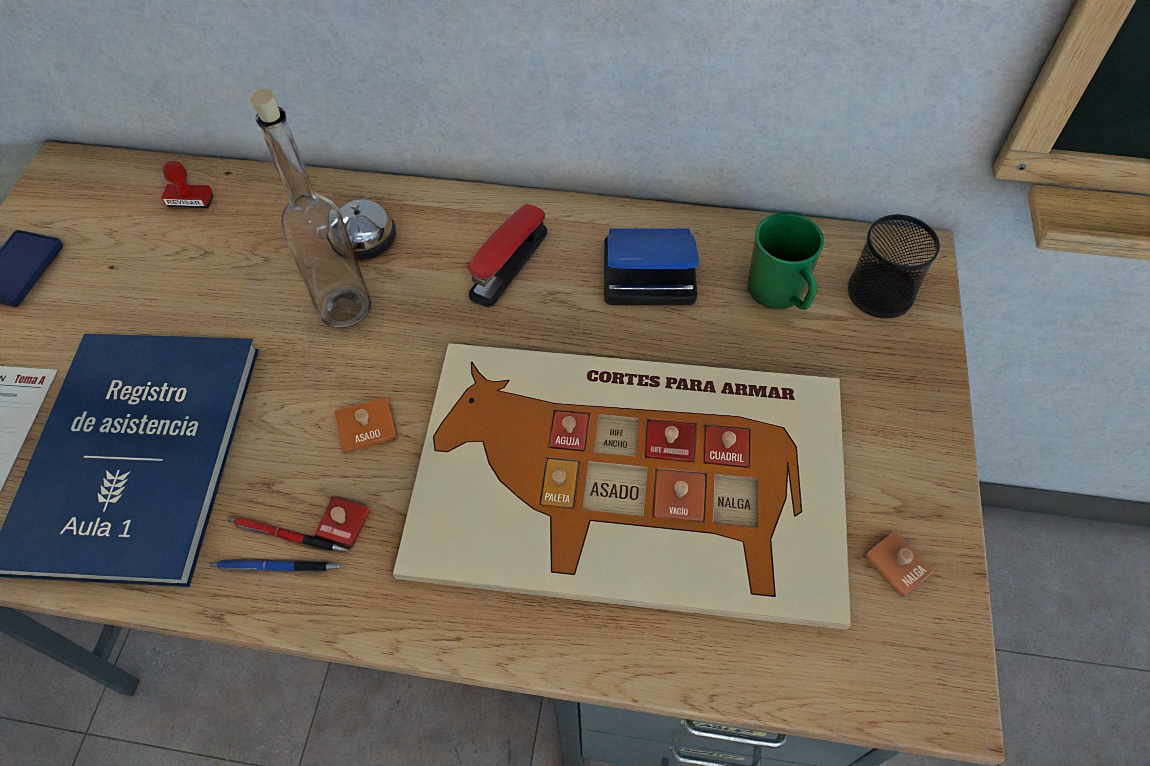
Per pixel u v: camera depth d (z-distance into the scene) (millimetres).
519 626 872
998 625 1620
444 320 1079
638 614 876
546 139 1127
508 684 843
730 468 944
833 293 1089
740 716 822
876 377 1022
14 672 1608
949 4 886
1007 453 1584
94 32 1092
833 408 981
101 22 1077
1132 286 1180
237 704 1571
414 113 1125
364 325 1077
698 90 1026
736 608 861
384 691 1579
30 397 1028
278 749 1529
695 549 895
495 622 875
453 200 1188
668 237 1073
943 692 829
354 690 1581
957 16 896
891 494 941
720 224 1155
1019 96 963
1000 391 1429
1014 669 1576
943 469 956
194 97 1160
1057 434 1508
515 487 937
